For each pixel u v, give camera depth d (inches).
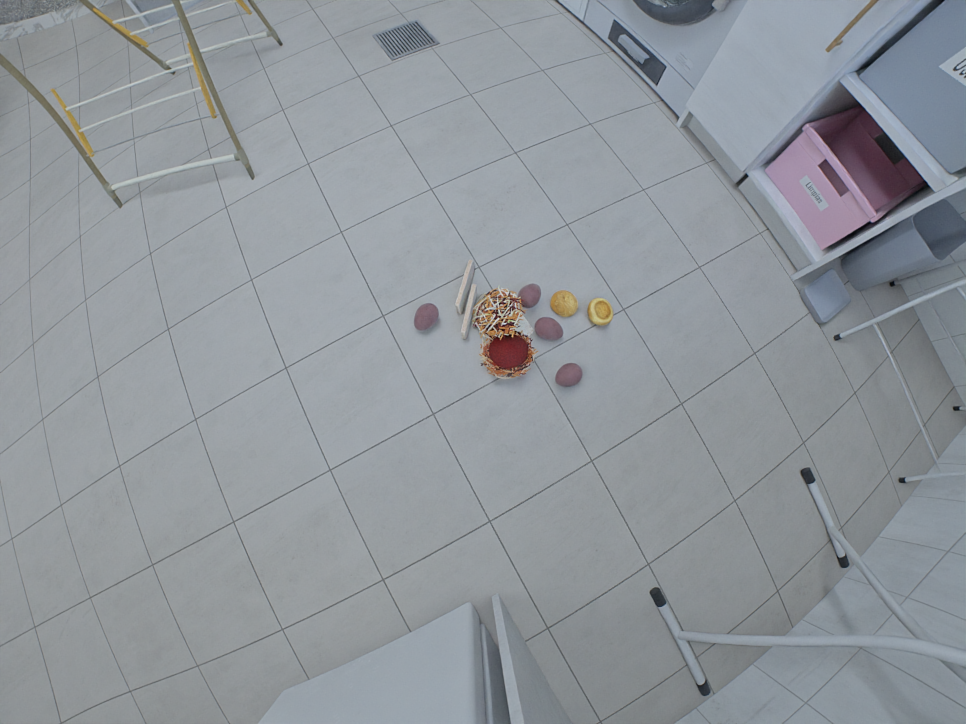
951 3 17.29
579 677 30.22
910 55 18.86
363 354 36.17
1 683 28.34
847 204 28.92
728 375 35.89
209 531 32.62
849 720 19.12
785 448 34.36
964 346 33.17
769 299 37.68
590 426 34.85
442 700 18.08
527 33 45.80
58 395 35.13
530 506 33.39
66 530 32.05
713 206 40.00
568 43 45.46
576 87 43.50
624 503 33.42
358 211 39.41
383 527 32.96
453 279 37.77
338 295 37.41
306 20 47.00
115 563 31.61
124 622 30.35
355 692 23.00
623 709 29.47
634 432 34.74
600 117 42.44
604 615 31.38
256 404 35.13
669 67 38.68
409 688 20.75
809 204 33.18
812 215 33.48
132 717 28.12
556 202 39.72
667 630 30.99
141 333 36.62
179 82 44.89
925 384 35.81
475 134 41.62
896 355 36.56
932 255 26.65
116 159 42.02
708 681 29.79
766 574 31.83
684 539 32.70
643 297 37.51
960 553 23.67
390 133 41.66
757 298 37.68
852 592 28.67
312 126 42.04
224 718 28.77
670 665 30.27
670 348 36.43
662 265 38.29
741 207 40.09
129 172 41.36
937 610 21.40
